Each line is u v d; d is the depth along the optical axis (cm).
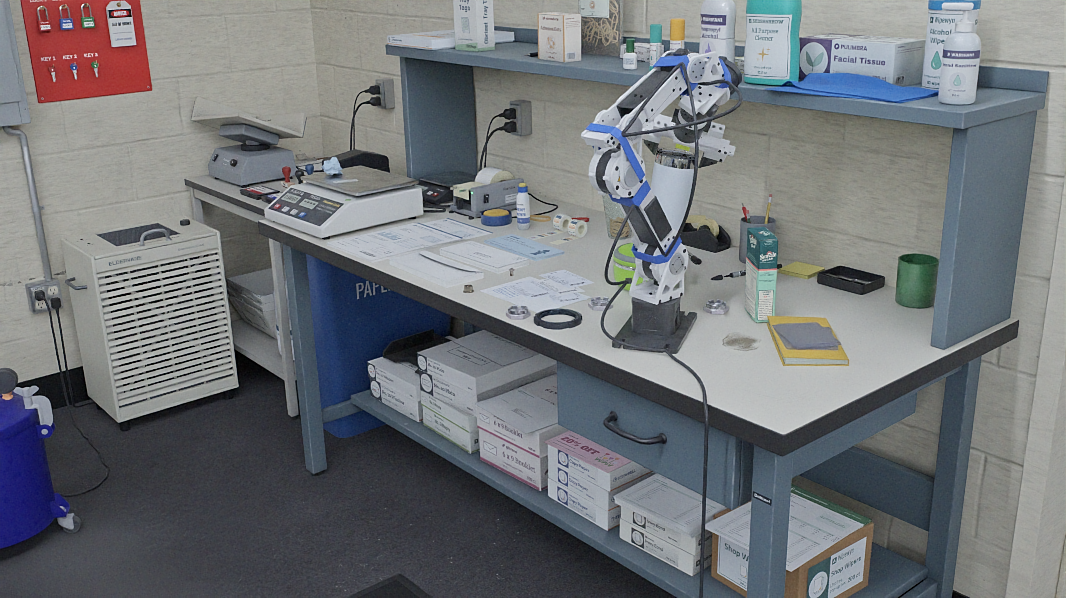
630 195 191.7
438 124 326.5
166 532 294.6
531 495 264.5
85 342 359.8
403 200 291.5
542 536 288.1
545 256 258.2
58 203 358.8
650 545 237.5
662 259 200.1
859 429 205.1
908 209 225.9
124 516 303.3
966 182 187.9
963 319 199.5
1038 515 217.6
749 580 186.4
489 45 289.6
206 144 387.4
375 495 311.3
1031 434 214.8
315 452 320.0
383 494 311.7
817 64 217.5
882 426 210.7
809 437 171.4
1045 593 229.6
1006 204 199.7
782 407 175.9
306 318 306.9
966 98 185.5
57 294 361.1
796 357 191.7
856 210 235.9
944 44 185.8
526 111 313.5
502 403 277.0
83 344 362.4
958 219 189.4
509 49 291.0
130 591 268.3
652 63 237.2
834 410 174.7
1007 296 209.2
